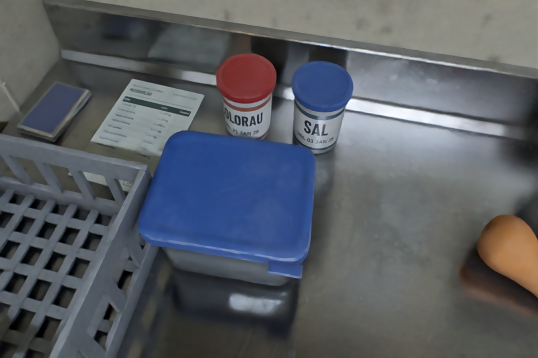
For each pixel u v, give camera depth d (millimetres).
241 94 537
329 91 543
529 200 559
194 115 654
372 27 587
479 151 612
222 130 637
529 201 558
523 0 510
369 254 510
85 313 357
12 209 538
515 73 565
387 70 610
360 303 473
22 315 464
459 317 463
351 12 578
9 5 633
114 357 431
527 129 622
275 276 492
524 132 624
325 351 441
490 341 448
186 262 503
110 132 631
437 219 541
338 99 534
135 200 423
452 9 540
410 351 441
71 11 675
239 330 454
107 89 694
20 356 428
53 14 690
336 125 569
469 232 529
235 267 499
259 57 584
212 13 635
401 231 530
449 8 540
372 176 583
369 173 587
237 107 556
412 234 527
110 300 408
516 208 551
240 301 474
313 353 440
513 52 562
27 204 542
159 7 652
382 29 586
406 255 509
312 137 579
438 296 478
